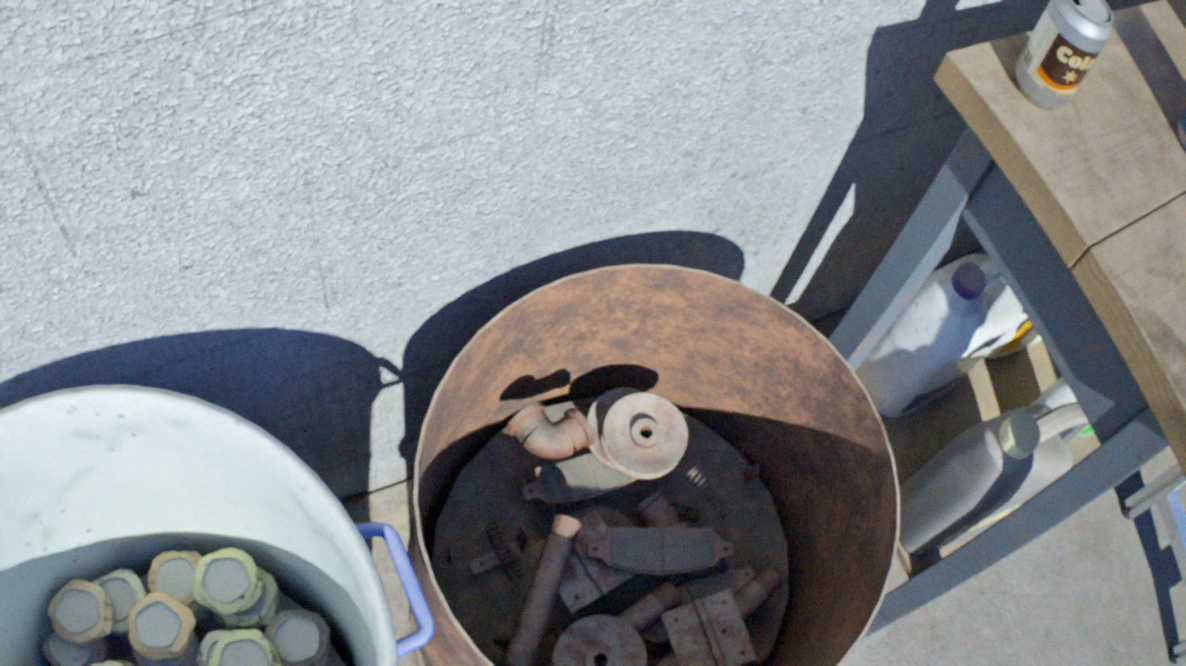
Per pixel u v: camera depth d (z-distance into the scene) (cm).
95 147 66.7
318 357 104.9
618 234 107.7
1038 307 81.4
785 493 115.1
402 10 67.6
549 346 111.1
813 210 123.1
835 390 97.6
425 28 70.0
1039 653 128.3
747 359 108.1
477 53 74.4
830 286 150.6
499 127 83.5
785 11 84.0
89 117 64.1
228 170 74.7
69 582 100.9
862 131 109.9
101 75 61.5
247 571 101.6
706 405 120.8
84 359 88.1
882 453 90.5
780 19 84.8
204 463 88.5
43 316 80.2
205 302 88.3
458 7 69.4
